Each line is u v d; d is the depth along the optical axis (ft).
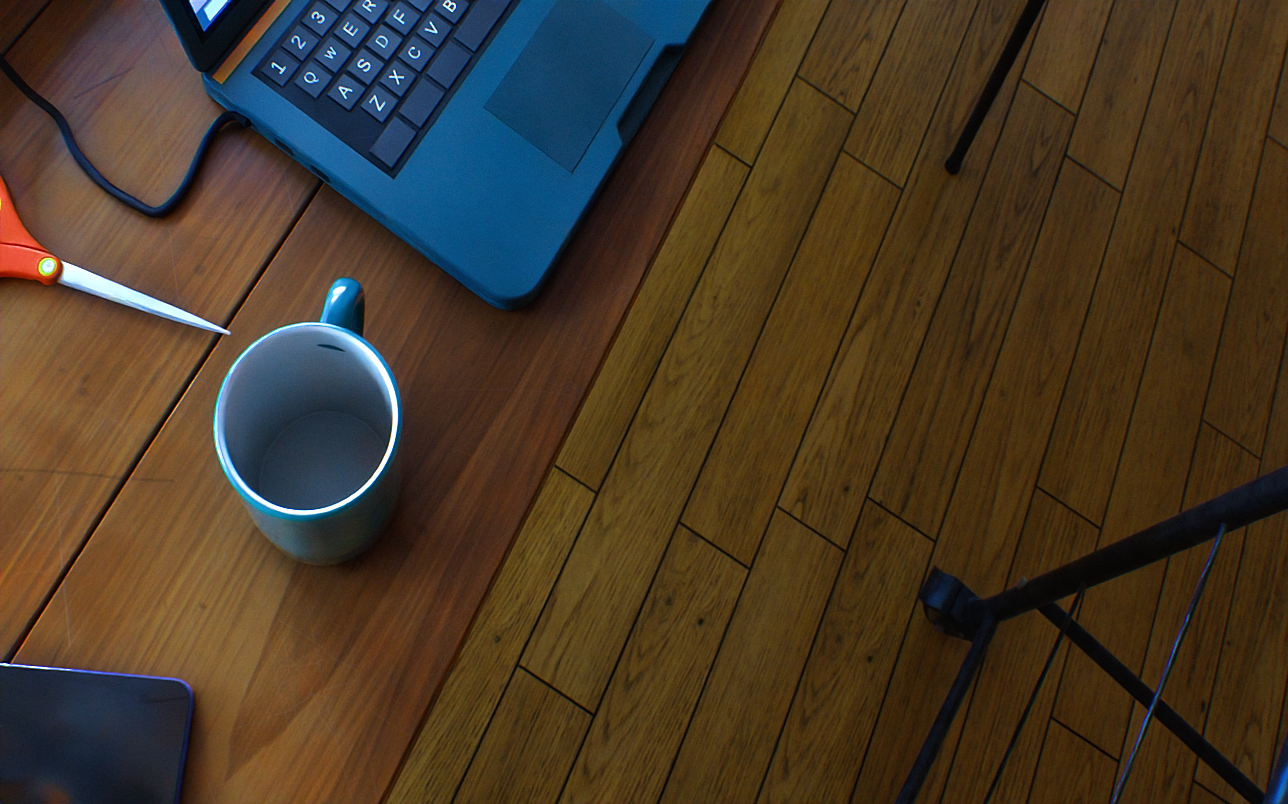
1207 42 6.048
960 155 5.245
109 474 1.715
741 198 5.049
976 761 4.440
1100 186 5.540
